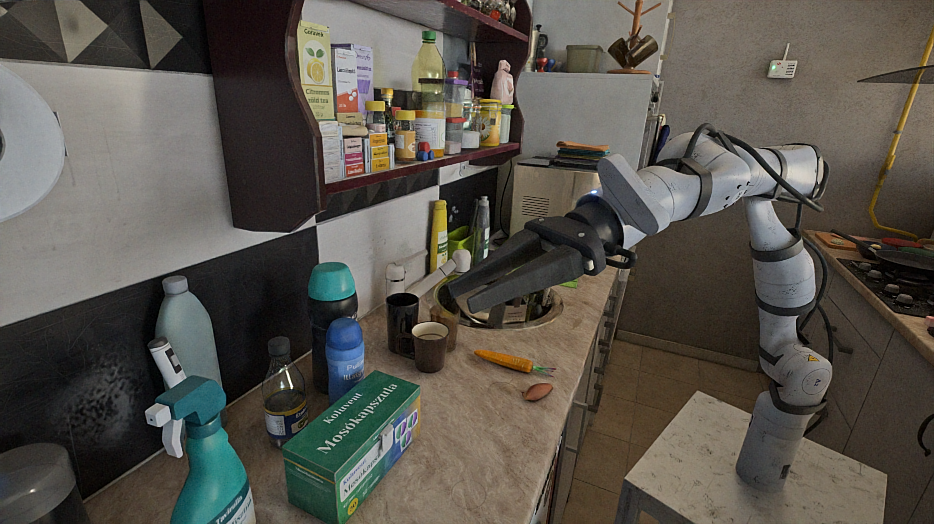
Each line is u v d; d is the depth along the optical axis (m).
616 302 1.753
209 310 0.776
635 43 1.701
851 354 1.643
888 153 2.110
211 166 0.731
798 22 2.149
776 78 2.247
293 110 0.654
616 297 1.796
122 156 0.608
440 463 0.739
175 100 0.660
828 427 1.710
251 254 0.837
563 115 1.807
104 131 0.584
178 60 0.658
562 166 1.604
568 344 1.125
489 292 0.405
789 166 0.630
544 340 1.139
